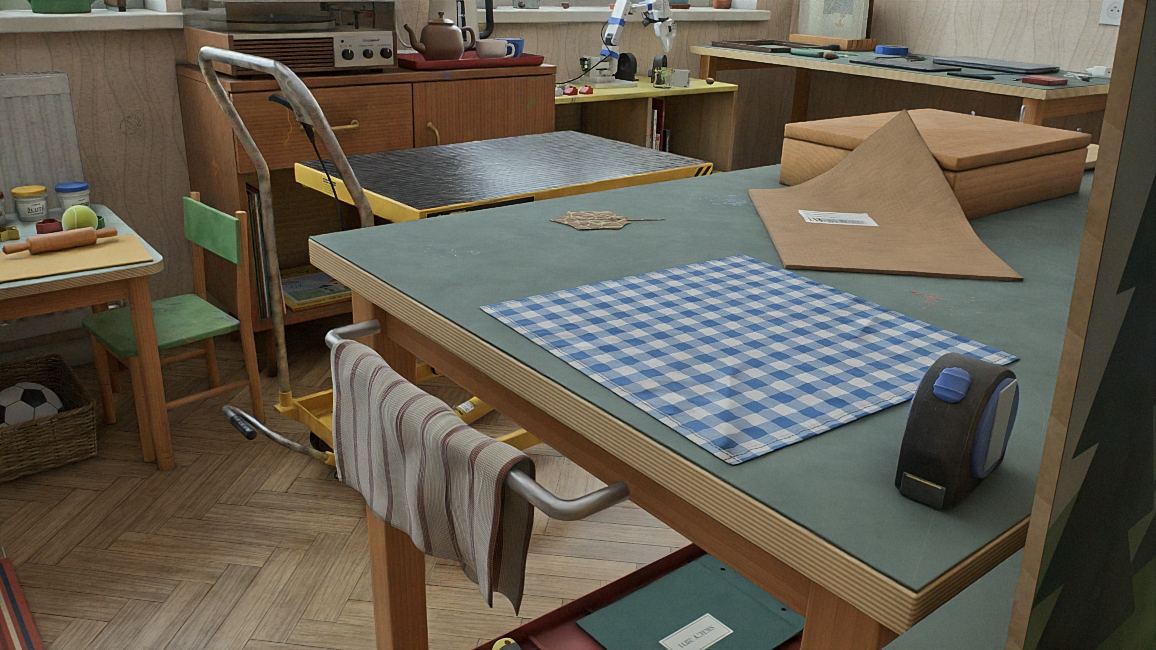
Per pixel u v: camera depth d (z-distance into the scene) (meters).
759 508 0.452
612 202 1.014
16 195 1.924
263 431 1.683
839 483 0.468
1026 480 0.476
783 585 0.507
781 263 0.821
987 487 0.468
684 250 0.849
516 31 2.886
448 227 0.897
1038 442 0.516
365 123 2.203
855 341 0.648
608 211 0.971
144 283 1.738
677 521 0.570
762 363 0.606
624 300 0.712
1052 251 0.889
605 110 3.019
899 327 0.677
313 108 1.298
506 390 0.701
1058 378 0.168
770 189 1.074
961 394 0.432
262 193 1.696
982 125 1.156
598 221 0.931
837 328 0.671
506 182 1.646
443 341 0.681
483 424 2.125
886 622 0.403
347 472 0.734
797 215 0.970
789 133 1.103
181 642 1.413
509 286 0.738
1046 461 0.174
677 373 0.587
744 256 0.832
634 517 1.785
